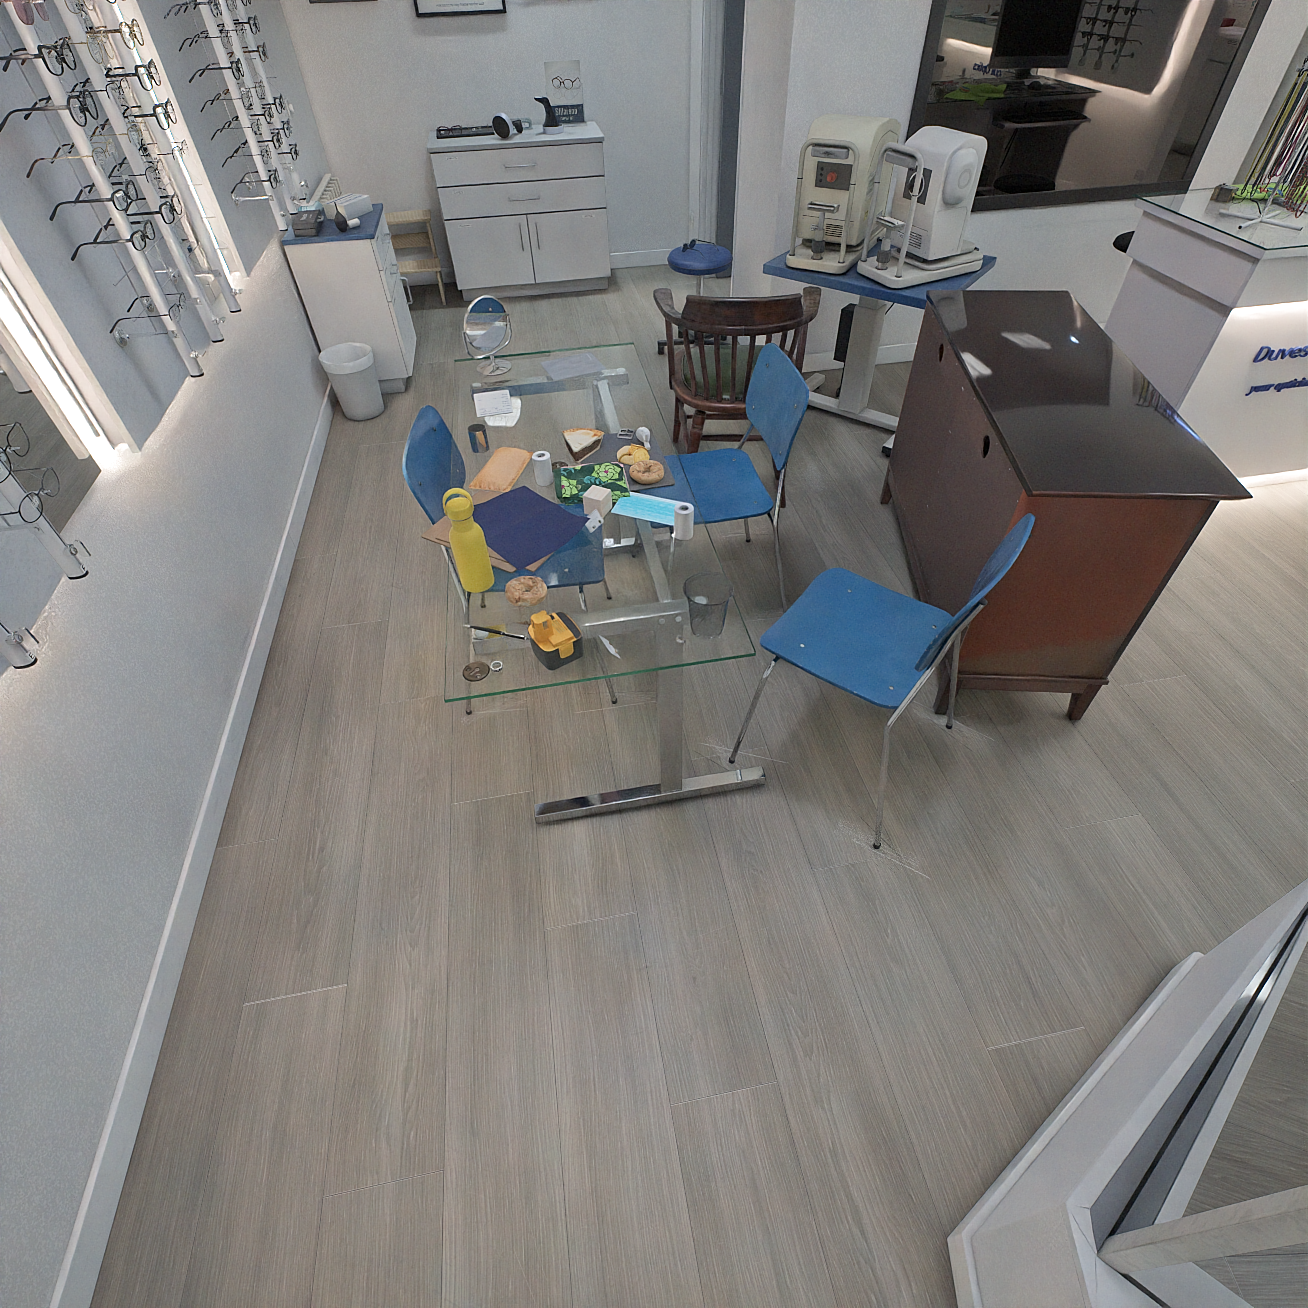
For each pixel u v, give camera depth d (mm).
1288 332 2487
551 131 4226
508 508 1744
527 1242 1354
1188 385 2582
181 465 2097
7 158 1423
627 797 1979
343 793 2063
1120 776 2047
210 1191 1419
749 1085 1526
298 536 2913
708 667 2378
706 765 2103
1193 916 1760
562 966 1708
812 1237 1350
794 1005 1636
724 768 2095
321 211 3553
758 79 3308
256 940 1768
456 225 4358
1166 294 2617
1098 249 3726
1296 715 2186
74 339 1546
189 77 2341
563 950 1735
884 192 2977
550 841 1941
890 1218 1367
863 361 3255
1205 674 2309
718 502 2269
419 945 1751
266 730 2231
